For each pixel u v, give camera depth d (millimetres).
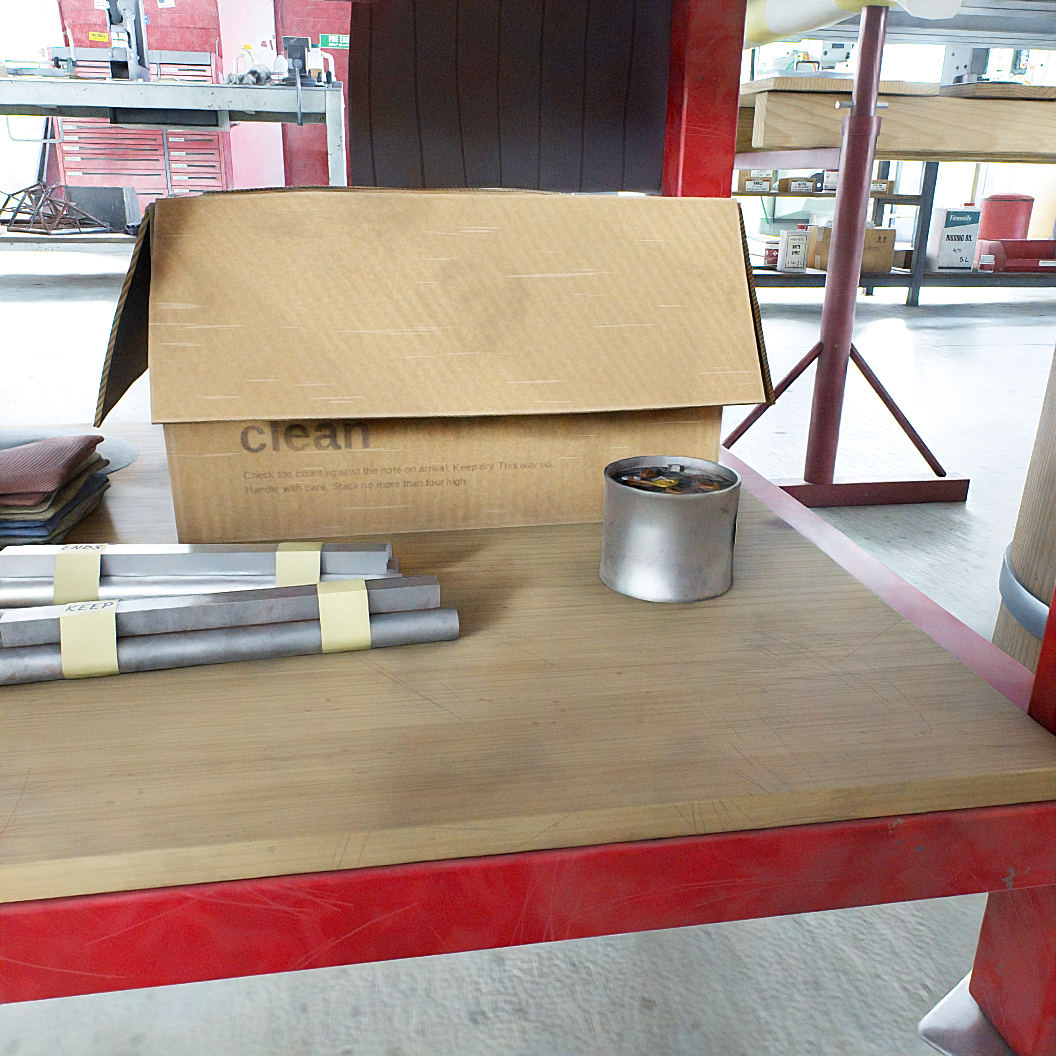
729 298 562
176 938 328
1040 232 6033
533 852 344
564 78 883
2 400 2197
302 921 334
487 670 439
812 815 360
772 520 639
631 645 465
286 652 442
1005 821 373
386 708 406
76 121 6491
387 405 511
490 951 659
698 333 555
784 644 468
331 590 450
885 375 2661
